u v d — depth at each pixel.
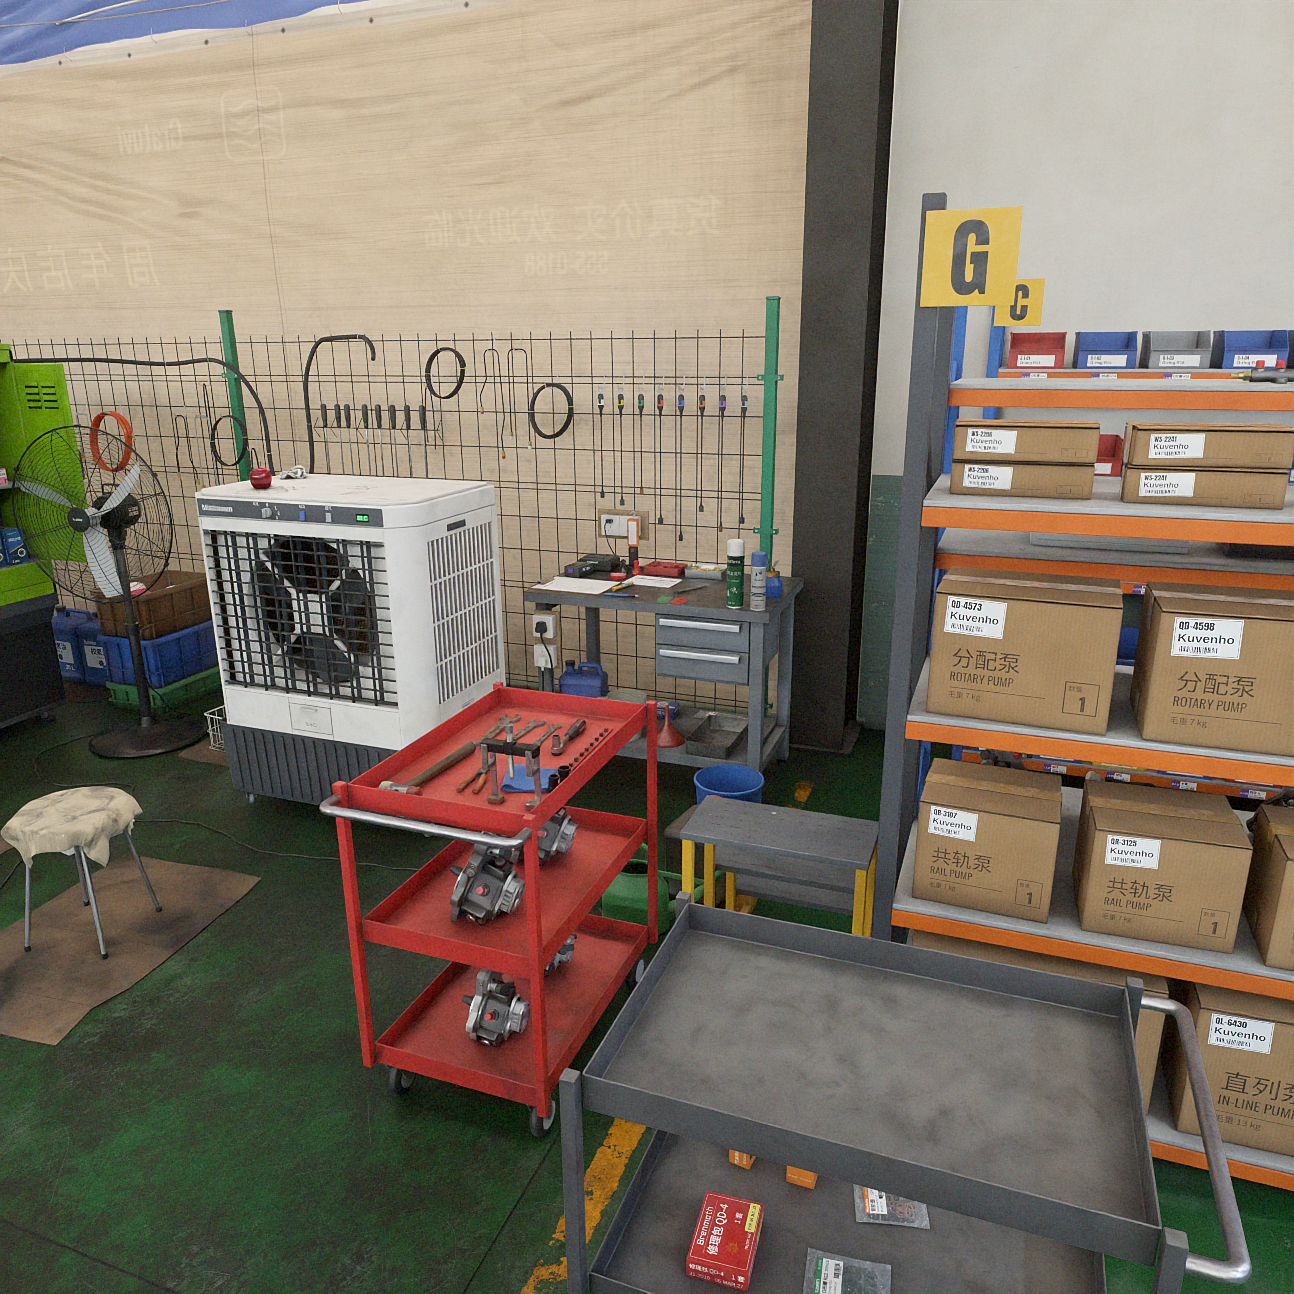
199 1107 2.344
